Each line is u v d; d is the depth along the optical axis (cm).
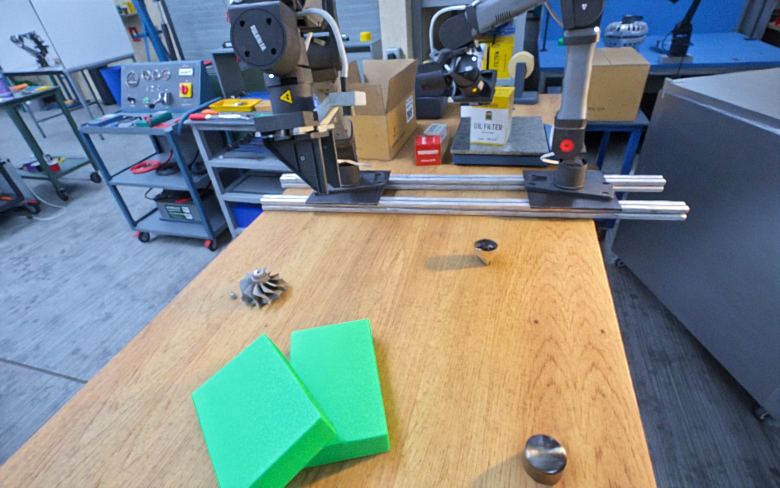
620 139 340.7
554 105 153.6
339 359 56.4
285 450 41.6
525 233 84.8
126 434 54.0
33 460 52.1
